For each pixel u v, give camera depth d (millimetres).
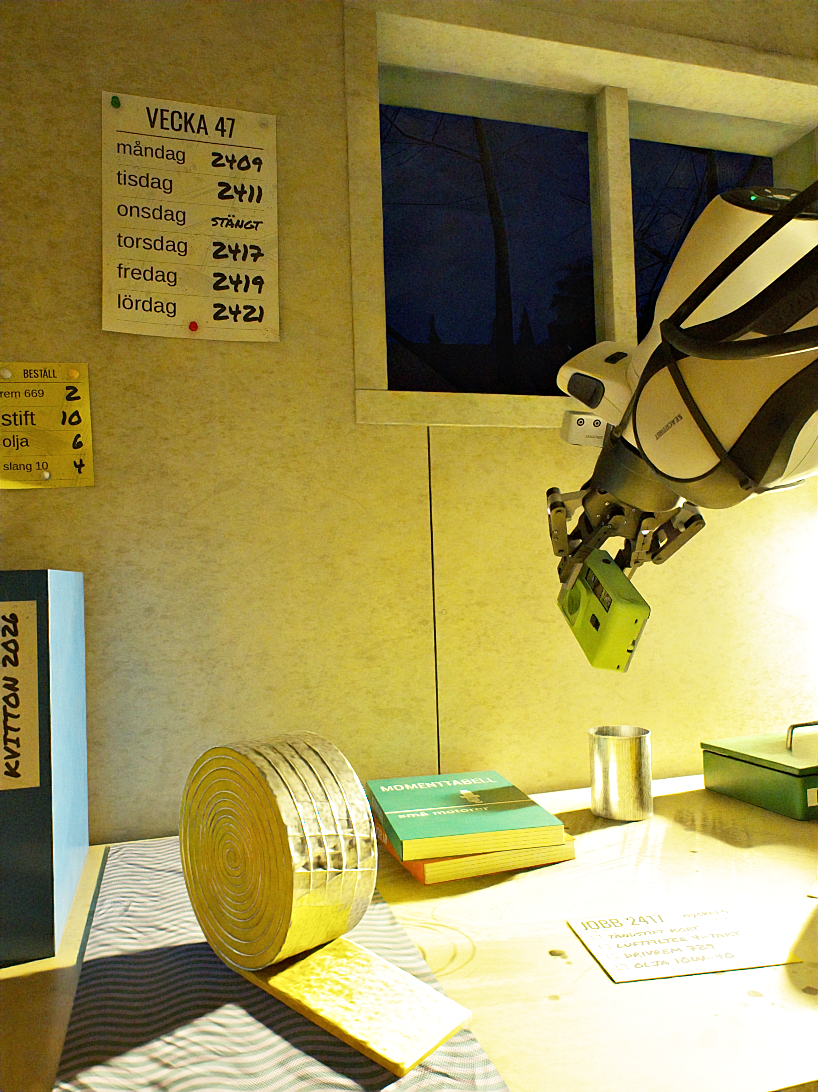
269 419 1033
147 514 987
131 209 994
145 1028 549
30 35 971
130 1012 570
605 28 1189
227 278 1022
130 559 980
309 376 1050
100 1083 490
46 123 972
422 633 1079
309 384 1049
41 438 954
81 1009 576
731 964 611
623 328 1263
